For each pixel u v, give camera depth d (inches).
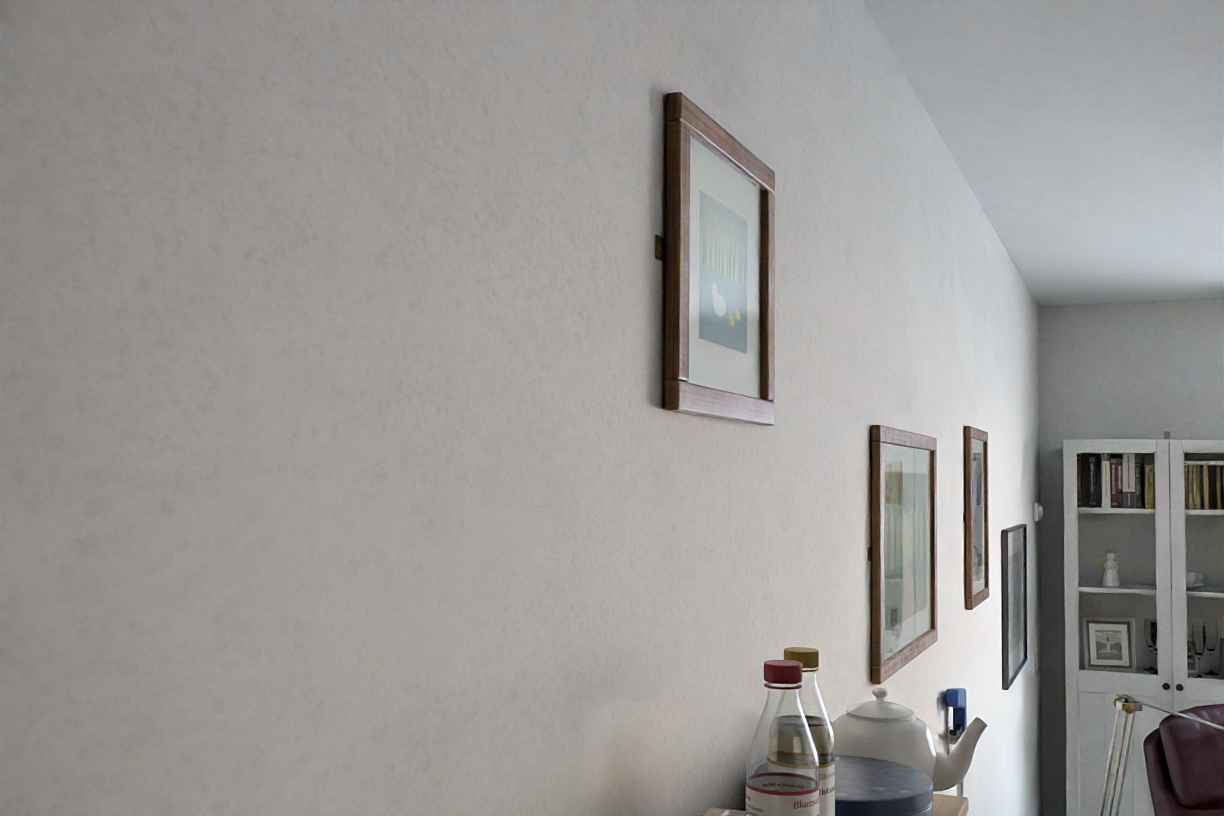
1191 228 135.63
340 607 24.35
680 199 41.06
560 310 33.87
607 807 36.24
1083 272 164.92
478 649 29.38
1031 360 183.23
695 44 44.70
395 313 26.35
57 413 18.02
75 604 18.26
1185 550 173.72
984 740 122.11
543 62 33.15
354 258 24.99
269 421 22.46
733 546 47.81
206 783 20.75
